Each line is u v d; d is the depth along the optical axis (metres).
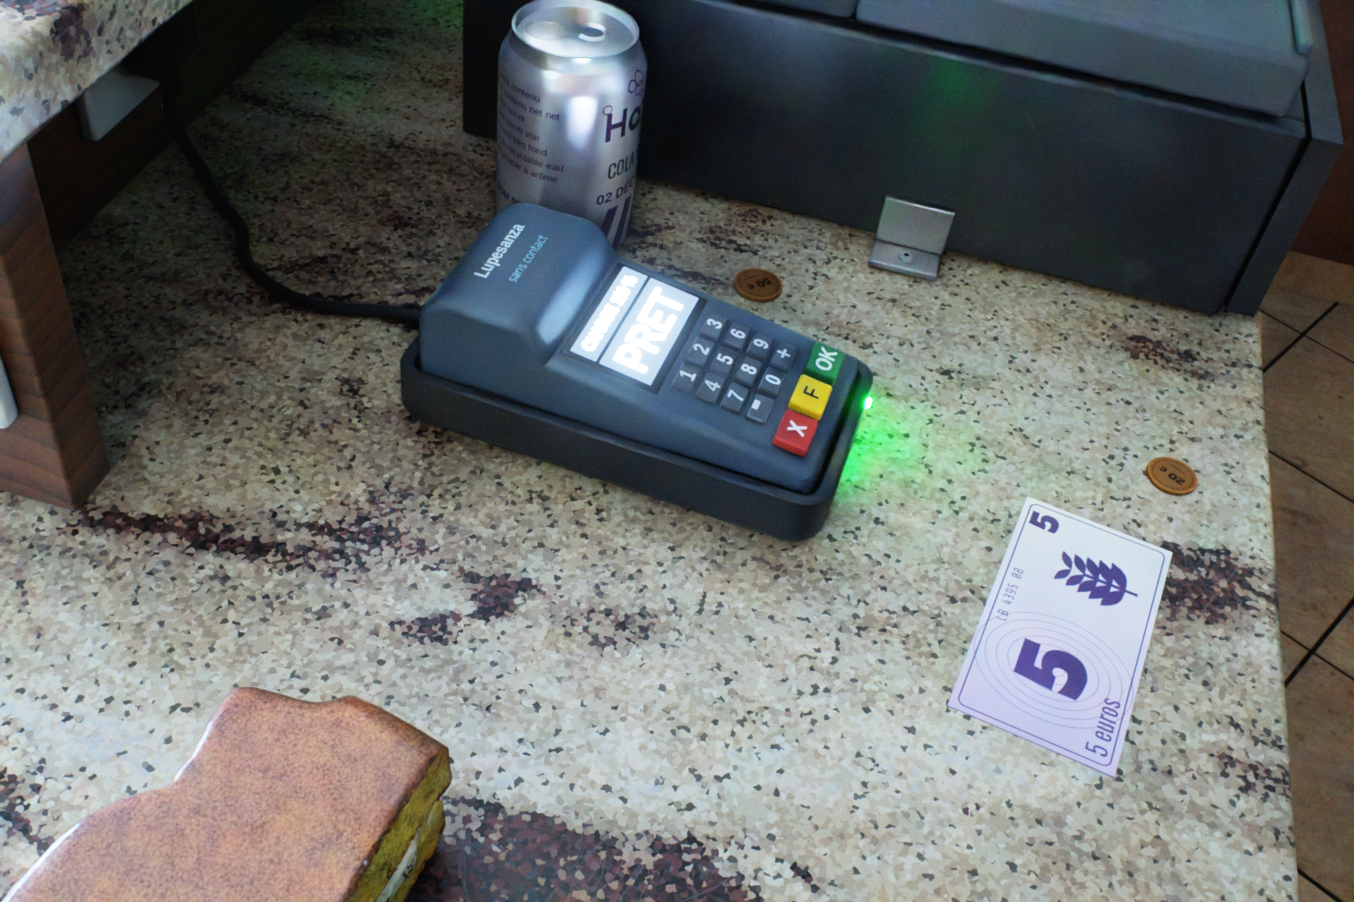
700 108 0.681
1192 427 0.627
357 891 0.381
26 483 0.522
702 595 0.528
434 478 0.558
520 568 0.529
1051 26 0.612
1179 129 0.621
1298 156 0.623
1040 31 0.615
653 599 0.524
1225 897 0.458
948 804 0.473
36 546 0.513
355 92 0.758
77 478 0.519
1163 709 0.511
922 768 0.482
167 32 0.612
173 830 0.384
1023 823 0.471
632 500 0.560
